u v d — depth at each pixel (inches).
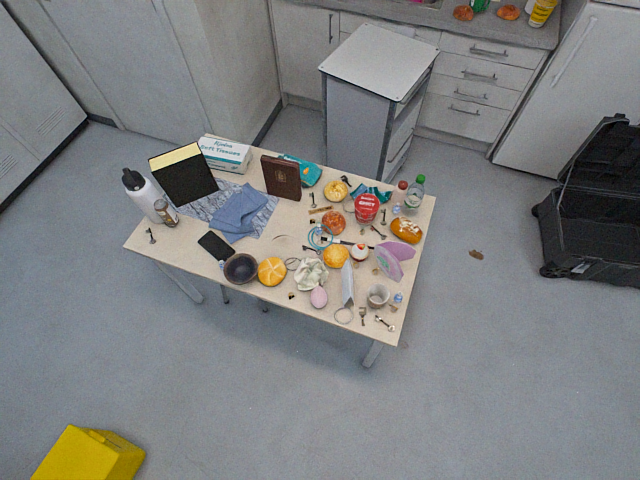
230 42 73.55
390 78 62.56
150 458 63.91
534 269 81.39
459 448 64.16
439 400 68.10
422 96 75.81
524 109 79.31
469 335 74.14
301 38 86.95
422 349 72.84
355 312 47.92
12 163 87.77
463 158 98.11
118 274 81.89
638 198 77.67
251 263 50.25
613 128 67.18
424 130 100.35
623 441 64.43
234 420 66.78
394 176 95.24
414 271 50.81
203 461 63.59
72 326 75.99
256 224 54.97
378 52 66.29
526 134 84.15
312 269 49.33
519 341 73.42
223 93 76.77
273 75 96.83
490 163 97.12
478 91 82.22
